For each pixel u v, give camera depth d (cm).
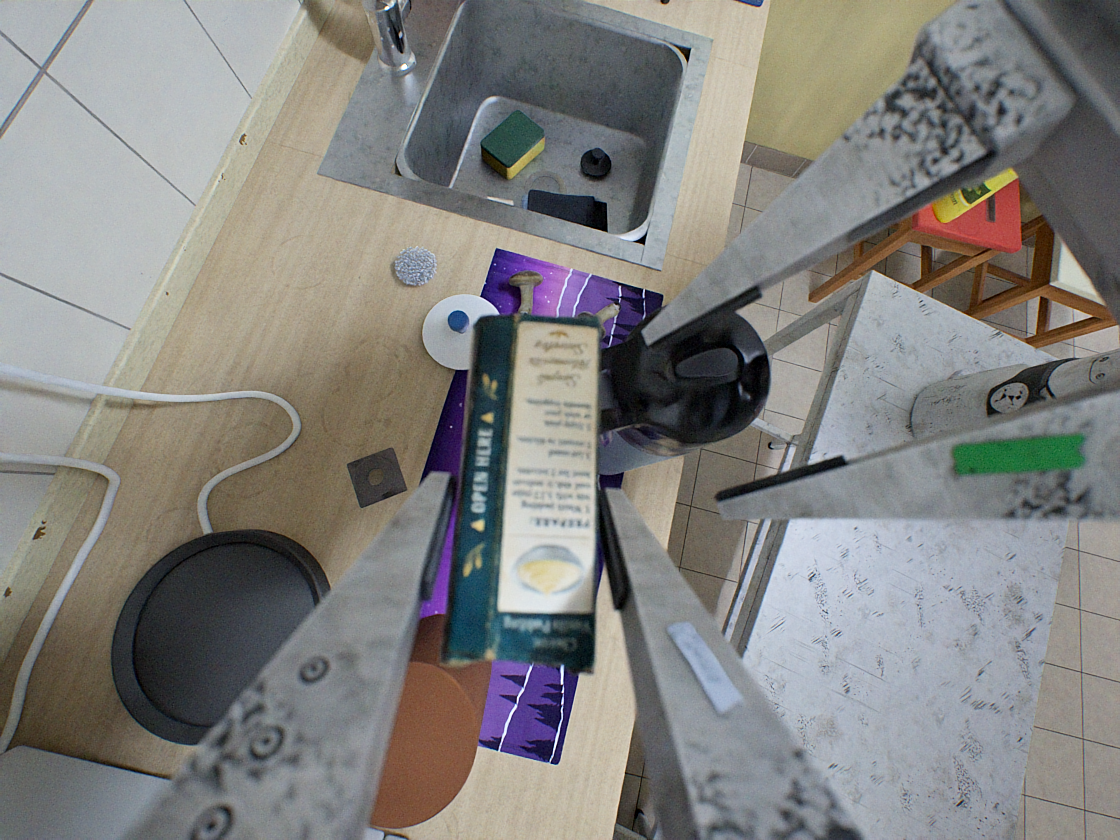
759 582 53.0
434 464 42.8
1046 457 7.4
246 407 42.4
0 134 28.3
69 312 34.9
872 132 8.6
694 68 55.9
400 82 51.6
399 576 7.4
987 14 7.4
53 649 36.9
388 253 47.1
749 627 50.6
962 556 53.9
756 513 10.4
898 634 51.2
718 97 55.6
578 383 10.3
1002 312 157.5
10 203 29.7
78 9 30.5
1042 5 7.0
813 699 48.9
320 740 5.1
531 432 9.8
